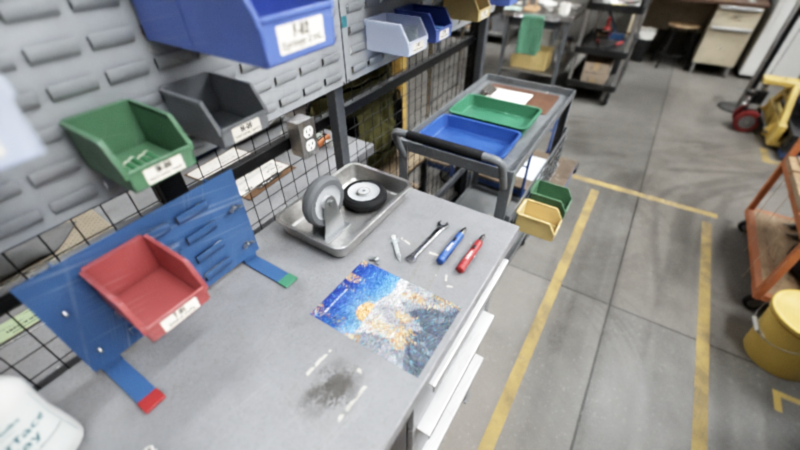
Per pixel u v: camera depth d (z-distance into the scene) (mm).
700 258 2113
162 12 534
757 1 3870
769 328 1548
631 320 1804
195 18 502
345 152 1177
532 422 1453
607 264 2084
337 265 860
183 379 655
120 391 640
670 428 1432
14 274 980
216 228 753
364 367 670
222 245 770
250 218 1150
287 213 941
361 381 650
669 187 2641
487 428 1437
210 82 701
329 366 672
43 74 514
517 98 1680
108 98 587
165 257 615
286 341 711
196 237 711
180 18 517
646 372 1604
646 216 2400
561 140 1727
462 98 1567
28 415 497
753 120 3177
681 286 1961
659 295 1917
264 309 768
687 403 1503
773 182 2093
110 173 544
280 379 654
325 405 619
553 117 1536
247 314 758
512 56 3864
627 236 2258
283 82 855
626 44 3673
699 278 2001
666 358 1652
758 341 1603
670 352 1674
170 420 603
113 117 589
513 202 2168
